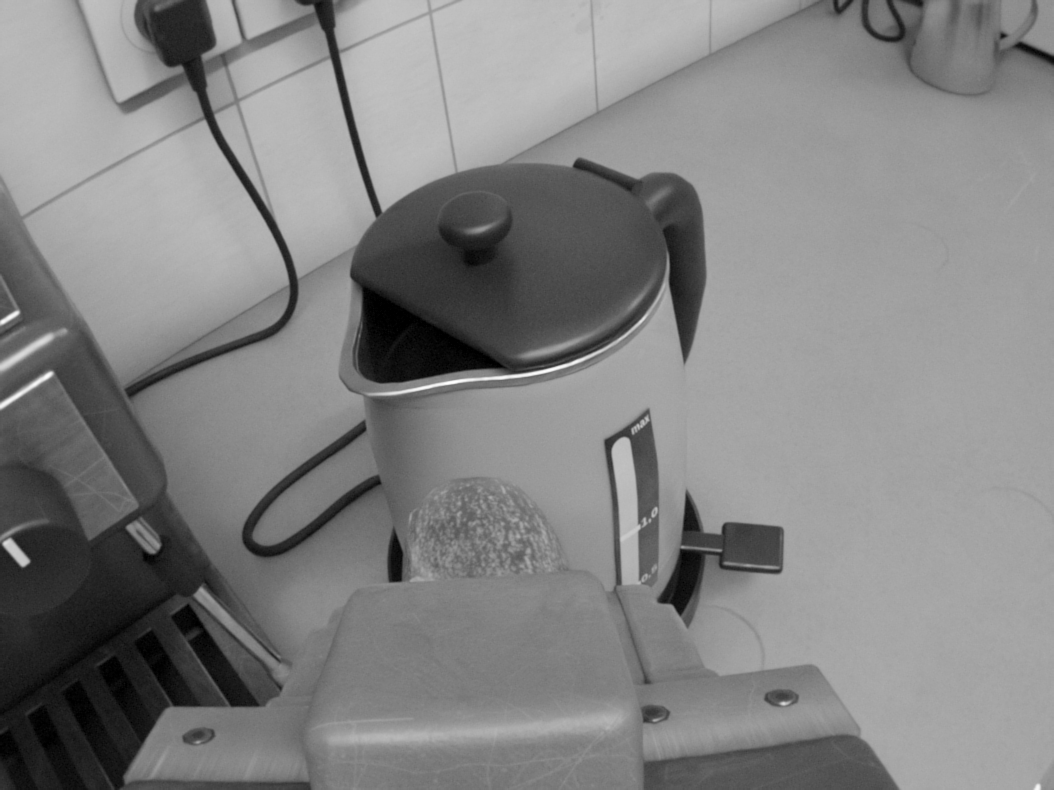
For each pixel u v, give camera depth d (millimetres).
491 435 294
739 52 817
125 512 214
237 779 104
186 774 104
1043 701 373
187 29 440
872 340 546
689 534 419
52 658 385
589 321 279
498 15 629
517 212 314
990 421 493
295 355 587
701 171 685
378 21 567
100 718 374
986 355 528
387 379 385
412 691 83
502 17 633
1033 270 577
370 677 86
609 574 354
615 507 324
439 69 622
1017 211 623
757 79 778
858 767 95
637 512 335
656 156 704
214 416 557
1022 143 686
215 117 527
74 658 395
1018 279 572
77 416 191
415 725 79
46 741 395
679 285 416
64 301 191
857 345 545
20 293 188
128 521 219
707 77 786
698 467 495
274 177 580
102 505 208
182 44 443
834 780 94
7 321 178
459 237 282
